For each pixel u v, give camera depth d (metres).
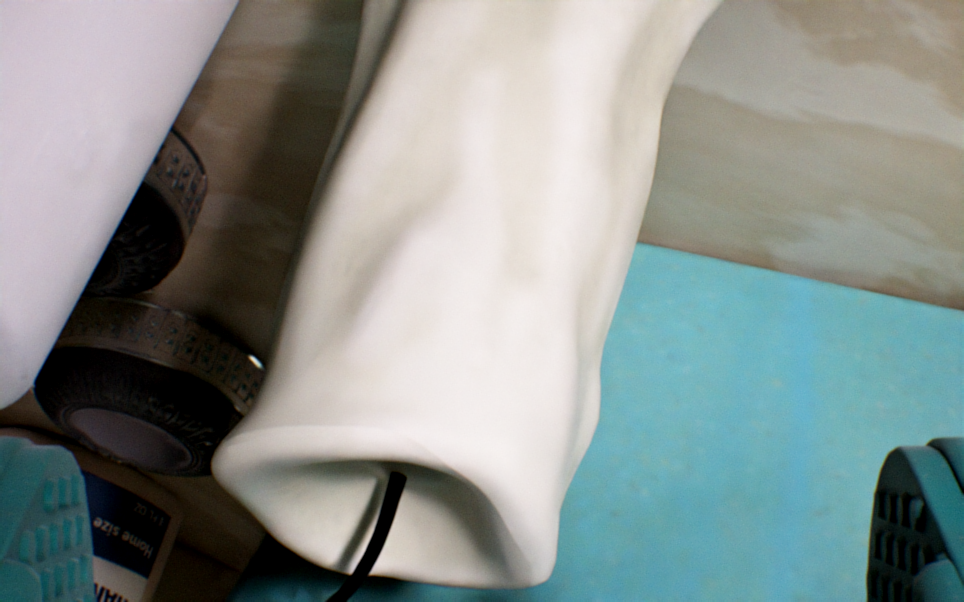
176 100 0.209
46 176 0.184
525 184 0.227
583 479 0.323
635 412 0.334
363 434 0.208
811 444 0.330
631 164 0.242
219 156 0.387
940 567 0.138
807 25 0.298
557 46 0.236
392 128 0.231
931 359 0.345
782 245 0.358
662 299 0.353
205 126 0.377
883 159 0.324
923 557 0.145
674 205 0.356
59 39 0.184
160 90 0.202
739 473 0.325
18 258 0.182
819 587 0.310
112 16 0.190
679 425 0.332
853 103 0.312
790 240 0.355
